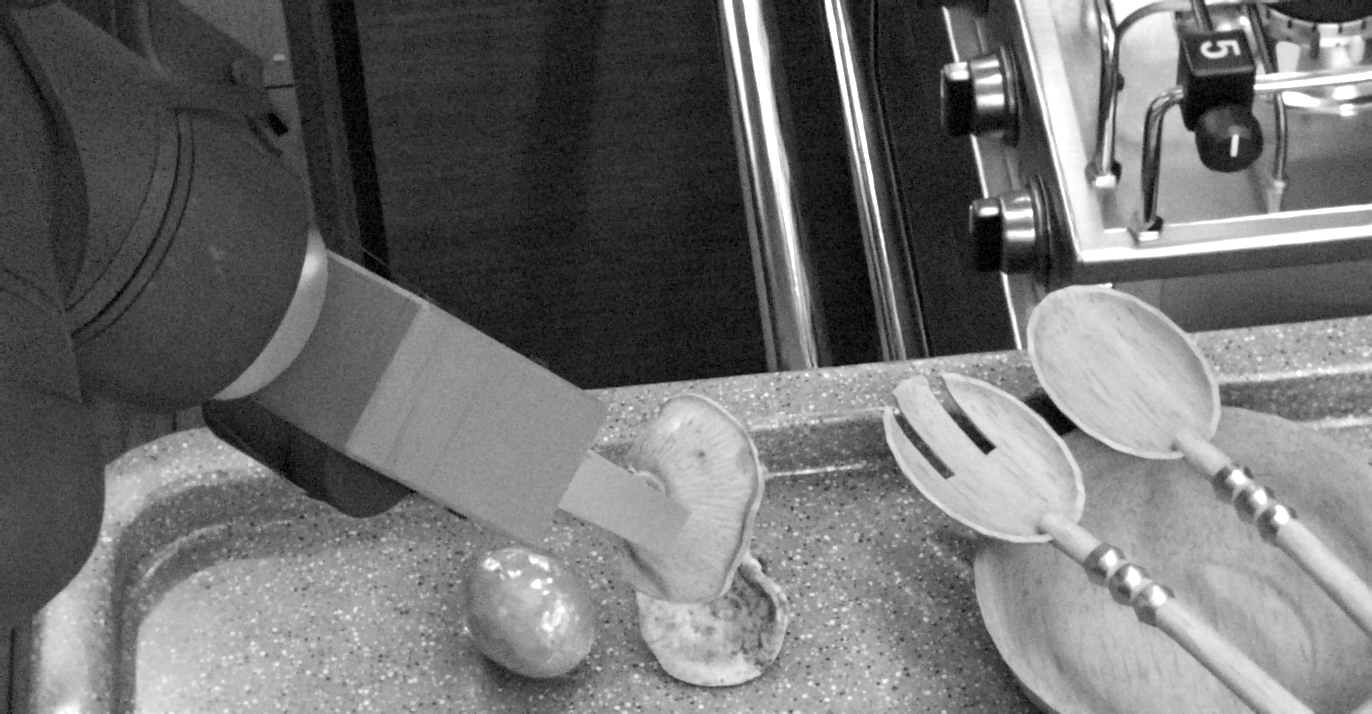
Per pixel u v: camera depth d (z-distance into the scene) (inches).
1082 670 55.86
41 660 55.64
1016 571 56.15
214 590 58.02
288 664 56.92
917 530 58.33
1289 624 56.47
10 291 31.41
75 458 30.95
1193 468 55.98
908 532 58.31
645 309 106.42
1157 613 53.60
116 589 57.24
